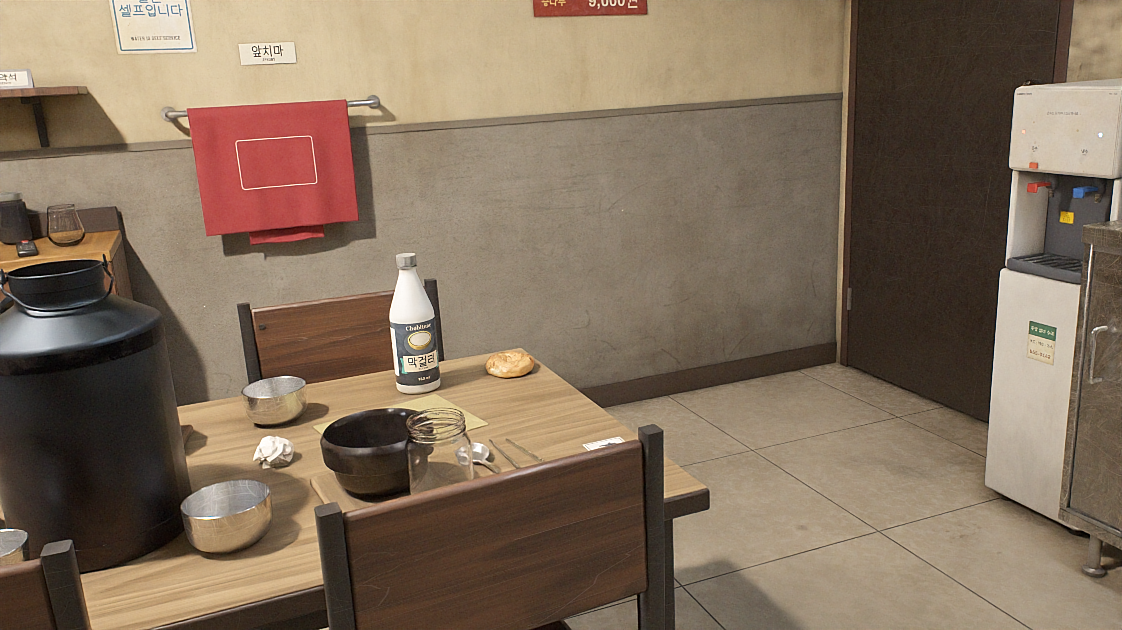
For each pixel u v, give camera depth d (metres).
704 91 3.273
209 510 1.095
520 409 1.440
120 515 1.023
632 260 3.313
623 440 1.297
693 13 3.189
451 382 1.586
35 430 0.973
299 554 1.033
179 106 2.650
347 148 2.764
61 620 0.799
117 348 0.993
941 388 3.221
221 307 2.814
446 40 2.892
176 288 2.754
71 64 2.528
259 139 2.667
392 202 2.939
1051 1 2.605
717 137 3.331
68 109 2.549
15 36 2.466
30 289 0.986
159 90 2.622
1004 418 2.459
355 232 2.916
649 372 3.447
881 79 3.281
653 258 3.344
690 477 1.170
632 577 1.001
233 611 0.937
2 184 2.528
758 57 3.324
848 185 3.527
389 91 2.861
